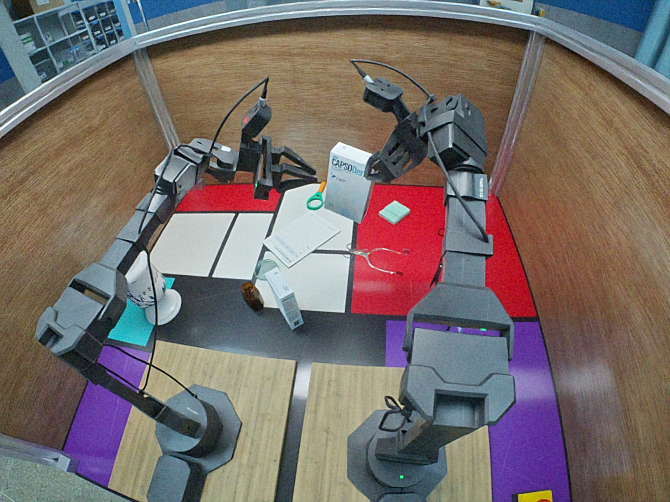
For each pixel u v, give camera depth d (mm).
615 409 400
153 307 775
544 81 676
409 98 874
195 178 462
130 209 868
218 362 699
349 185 570
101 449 550
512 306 773
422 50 753
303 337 757
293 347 740
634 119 381
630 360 389
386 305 805
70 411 590
